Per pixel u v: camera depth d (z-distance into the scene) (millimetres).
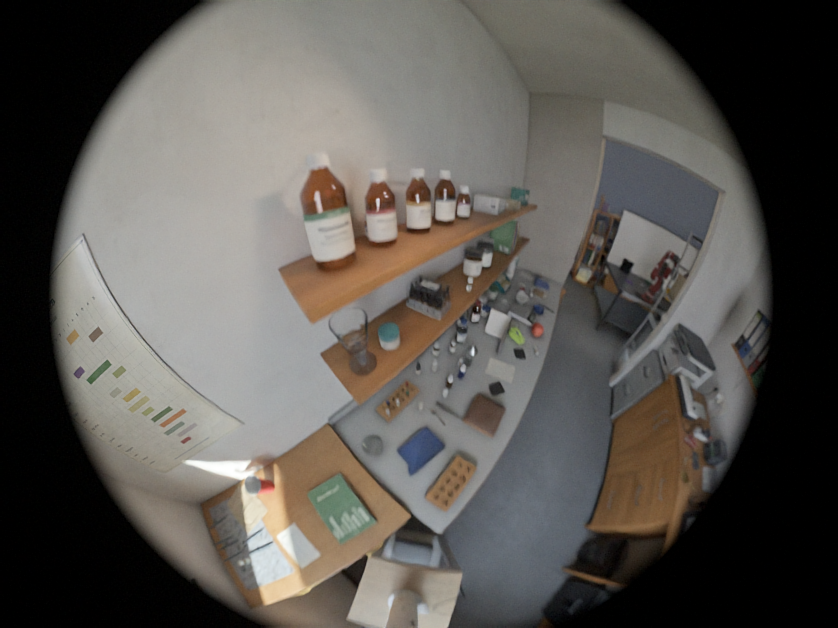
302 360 451
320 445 548
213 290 231
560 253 1374
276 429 441
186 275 182
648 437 442
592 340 1898
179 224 147
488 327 1030
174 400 174
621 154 1523
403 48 229
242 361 314
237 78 94
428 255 353
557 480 783
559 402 1353
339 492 400
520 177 1210
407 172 460
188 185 135
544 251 1482
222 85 84
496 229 989
